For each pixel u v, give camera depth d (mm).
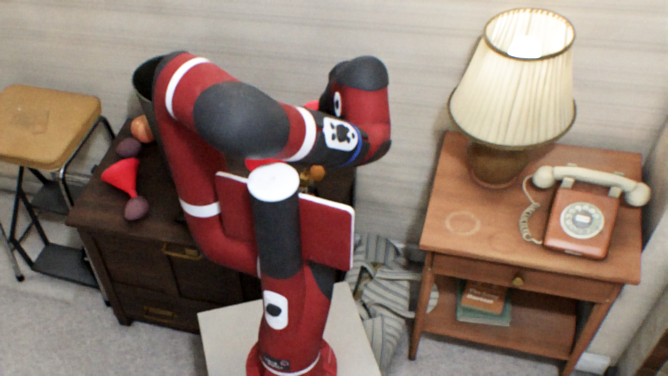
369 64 1284
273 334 1384
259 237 1180
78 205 1958
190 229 1389
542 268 1580
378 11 1689
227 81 1010
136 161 1925
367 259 2215
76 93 2139
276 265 1217
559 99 1464
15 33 2162
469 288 1995
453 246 1638
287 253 1193
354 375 1549
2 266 2623
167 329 2342
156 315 2237
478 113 1516
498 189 1724
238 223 1267
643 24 1503
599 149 1756
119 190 1972
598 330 1893
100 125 2372
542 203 1678
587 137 1771
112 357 2305
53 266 2519
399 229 2281
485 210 1690
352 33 1761
